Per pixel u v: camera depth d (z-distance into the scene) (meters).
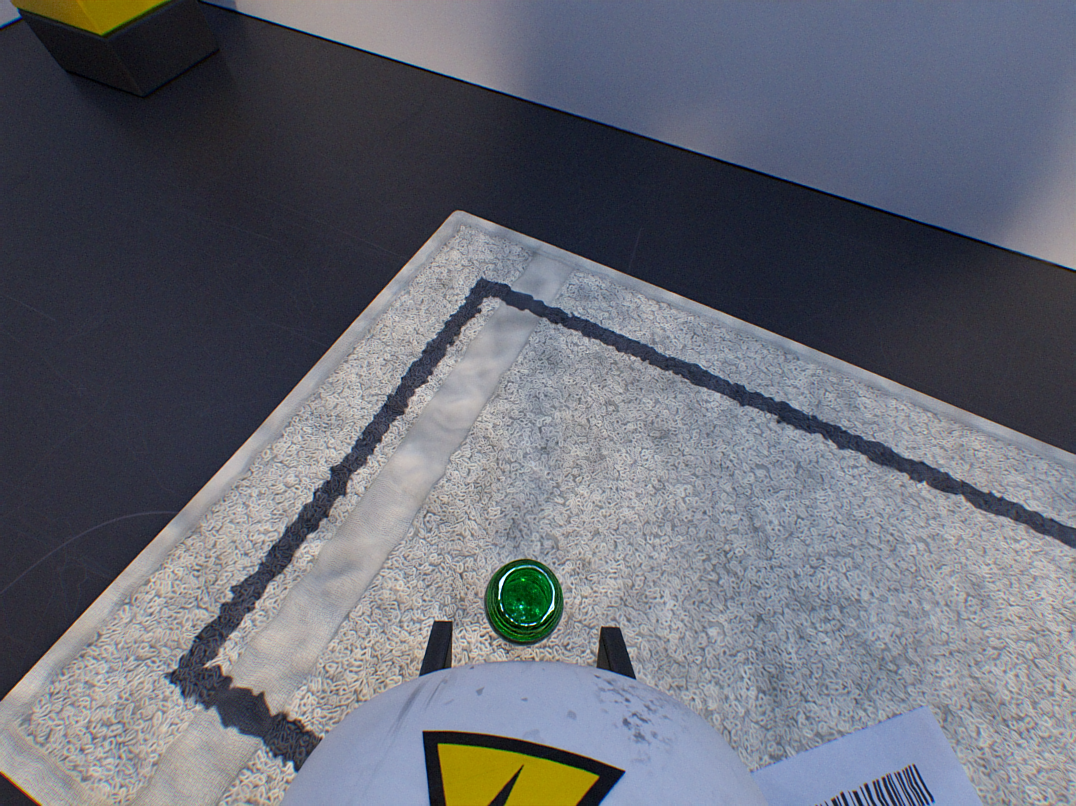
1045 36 0.186
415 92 0.295
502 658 0.145
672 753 0.058
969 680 0.148
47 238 0.222
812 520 0.171
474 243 0.229
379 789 0.052
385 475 0.171
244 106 0.279
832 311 0.226
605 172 0.267
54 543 0.158
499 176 0.260
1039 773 0.138
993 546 0.170
